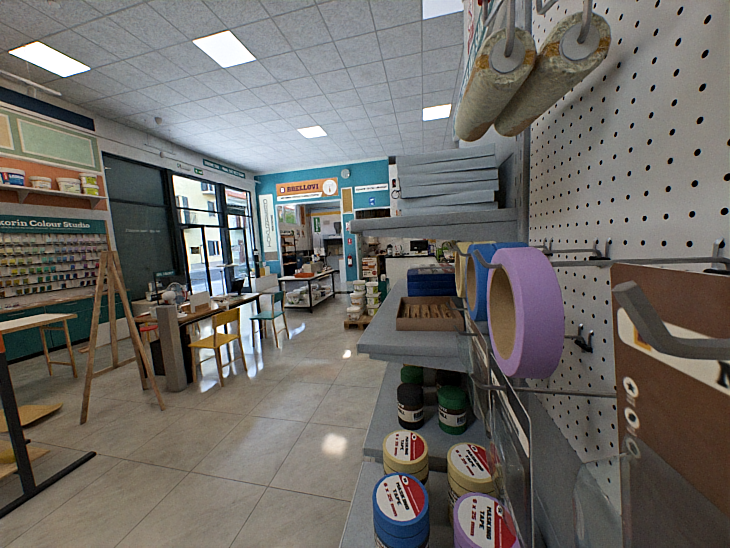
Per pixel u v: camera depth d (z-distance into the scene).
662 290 0.096
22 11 2.908
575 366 0.401
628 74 0.282
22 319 3.099
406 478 0.543
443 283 1.250
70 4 2.868
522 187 0.569
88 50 3.537
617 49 0.297
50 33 3.225
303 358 3.497
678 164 0.230
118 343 4.461
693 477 0.092
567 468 0.449
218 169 8.269
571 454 0.436
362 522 0.602
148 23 3.178
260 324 4.301
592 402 0.361
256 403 2.543
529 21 0.527
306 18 3.245
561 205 0.430
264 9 3.084
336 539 1.334
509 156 0.713
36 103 4.344
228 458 1.890
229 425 2.245
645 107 0.262
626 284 0.058
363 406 2.410
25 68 3.790
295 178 9.638
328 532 1.369
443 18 3.353
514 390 0.256
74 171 4.818
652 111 0.254
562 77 0.287
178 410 2.493
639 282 0.106
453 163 0.721
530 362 0.183
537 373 0.190
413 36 3.631
